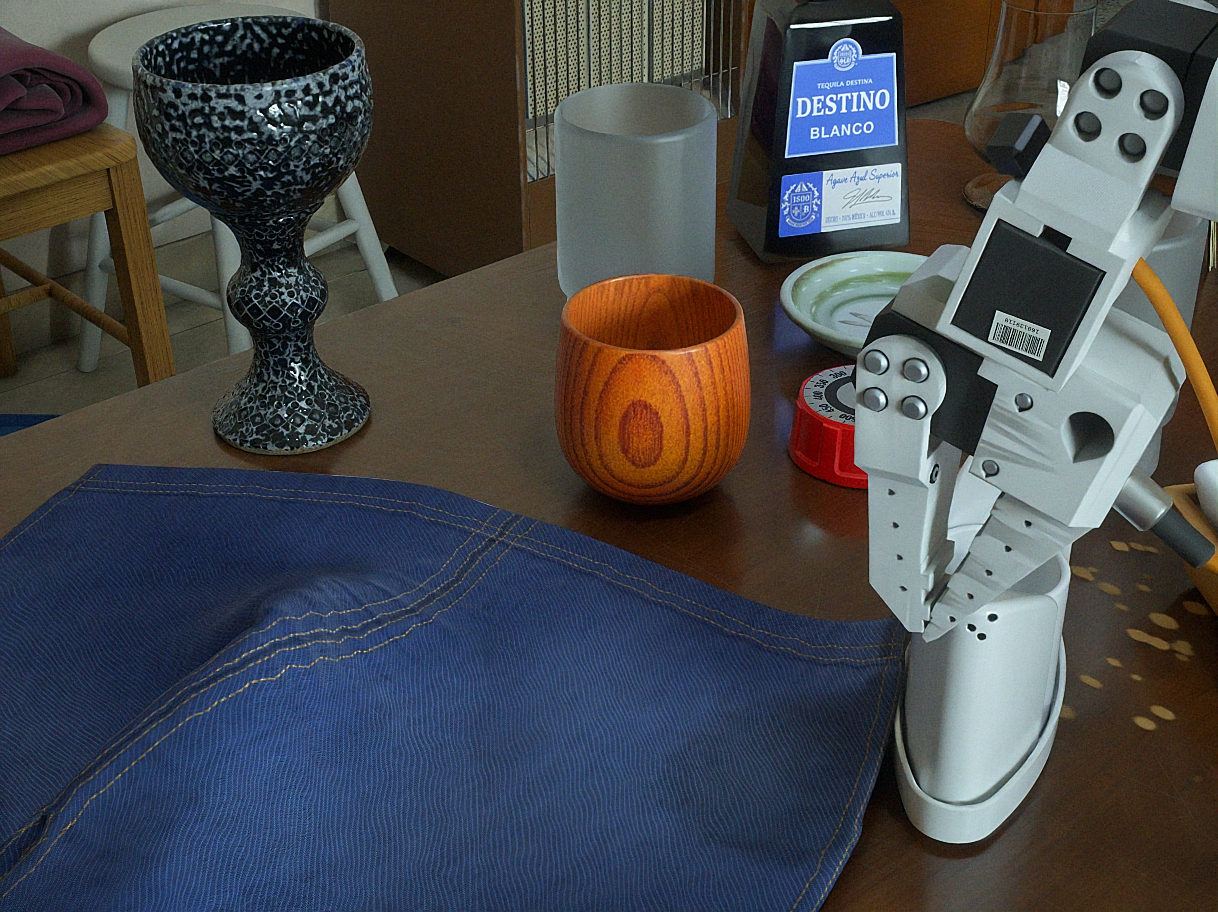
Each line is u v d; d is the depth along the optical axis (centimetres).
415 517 67.2
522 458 71.5
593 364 64.1
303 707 53.4
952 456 44.5
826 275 82.0
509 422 74.0
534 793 53.9
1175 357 40.9
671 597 62.6
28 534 66.6
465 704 57.5
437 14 230.8
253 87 62.8
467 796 53.6
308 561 64.8
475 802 53.4
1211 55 35.1
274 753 51.6
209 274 260.3
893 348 41.0
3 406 232.1
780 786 53.7
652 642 60.4
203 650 58.8
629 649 60.0
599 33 228.6
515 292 84.8
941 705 50.1
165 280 226.5
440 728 56.3
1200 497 60.7
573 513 67.9
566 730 56.4
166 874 47.8
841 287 82.1
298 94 63.6
